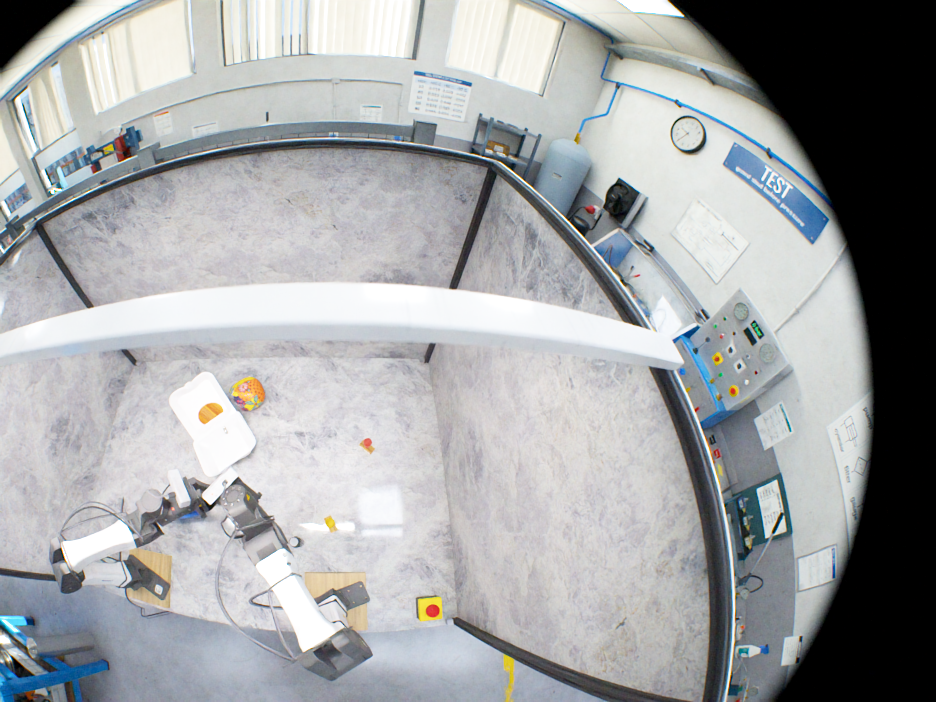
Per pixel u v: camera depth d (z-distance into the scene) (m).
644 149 1.147
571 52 0.943
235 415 0.960
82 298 0.677
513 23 0.869
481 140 2.102
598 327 0.178
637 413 0.250
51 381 0.580
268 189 0.550
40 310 0.494
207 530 0.796
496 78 1.493
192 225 0.594
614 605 0.229
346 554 0.814
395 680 1.147
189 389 0.894
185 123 1.634
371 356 1.172
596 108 1.398
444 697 1.089
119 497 0.790
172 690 0.908
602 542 0.282
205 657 1.083
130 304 0.152
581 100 1.400
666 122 0.777
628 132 1.210
